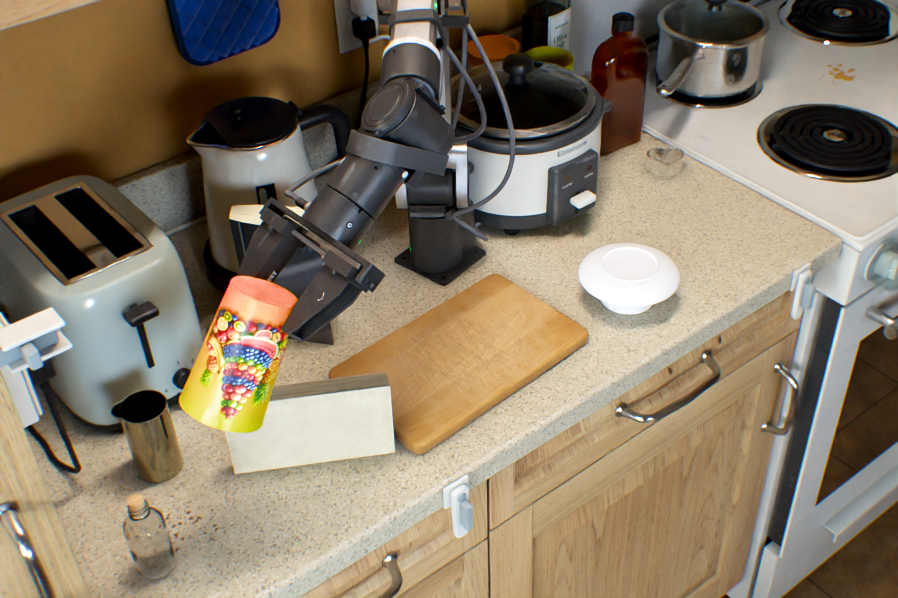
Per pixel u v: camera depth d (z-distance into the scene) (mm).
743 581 2034
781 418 1760
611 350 1330
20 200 1275
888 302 1650
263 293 988
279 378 1306
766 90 1824
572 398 1268
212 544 1117
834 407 1723
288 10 1513
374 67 1659
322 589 1194
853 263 1508
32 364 763
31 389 1020
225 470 1195
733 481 1782
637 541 1644
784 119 1724
